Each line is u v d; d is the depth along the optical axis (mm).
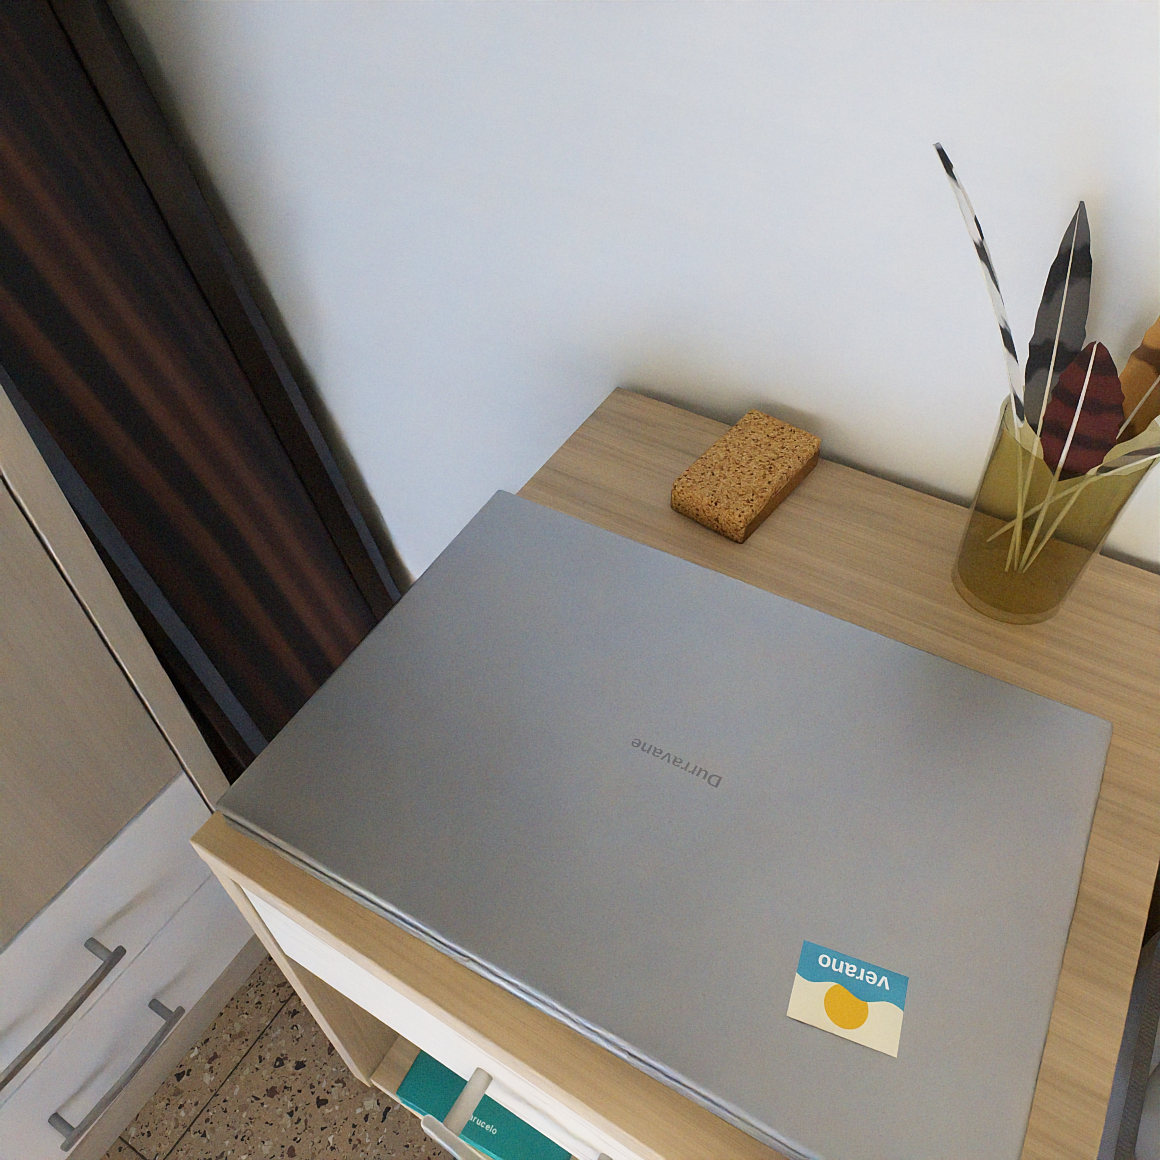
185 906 883
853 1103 330
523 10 517
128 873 795
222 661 833
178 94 707
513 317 673
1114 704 465
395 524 948
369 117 624
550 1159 634
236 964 998
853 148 472
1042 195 440
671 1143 341
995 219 458
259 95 663
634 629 475
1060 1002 371
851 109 460
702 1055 341
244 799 414
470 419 775
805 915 375
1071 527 546
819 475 581
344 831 403
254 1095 987
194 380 764
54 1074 810
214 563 809
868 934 370
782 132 486
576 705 444
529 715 441
